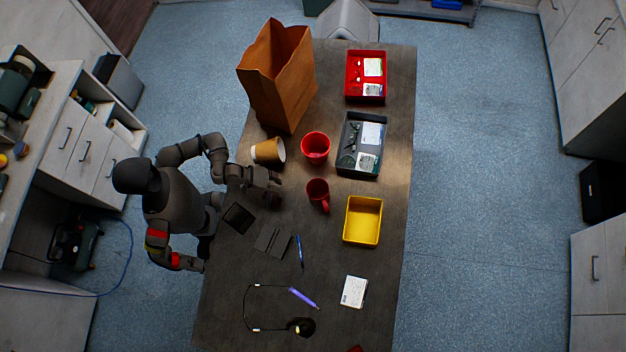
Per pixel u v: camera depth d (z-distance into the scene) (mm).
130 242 2264
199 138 1141
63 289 1864
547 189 2019
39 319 1595
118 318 2090
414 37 2554
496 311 1825
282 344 1092
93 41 2389
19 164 1505
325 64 1451
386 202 1212
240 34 2788
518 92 2282
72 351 1848
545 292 1814
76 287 2190
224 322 1139
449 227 2031
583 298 1579
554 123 2165
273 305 1140
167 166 1132
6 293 1384
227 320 1140
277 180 1213
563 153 2084
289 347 1086
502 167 2111
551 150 2103
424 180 2152
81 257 2110
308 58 1177
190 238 2218
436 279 1939
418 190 2135
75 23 2171
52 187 1972
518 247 1928
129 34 3018
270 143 1241
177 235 2237
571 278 1731
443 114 2293
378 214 1197
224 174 1080
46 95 1644
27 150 1509
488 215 2021
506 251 1932
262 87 1135
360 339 1068
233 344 1110
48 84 1665
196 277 2124
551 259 1872
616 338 1255
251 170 1127
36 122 1585
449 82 2375
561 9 2036
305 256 1184
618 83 1445
